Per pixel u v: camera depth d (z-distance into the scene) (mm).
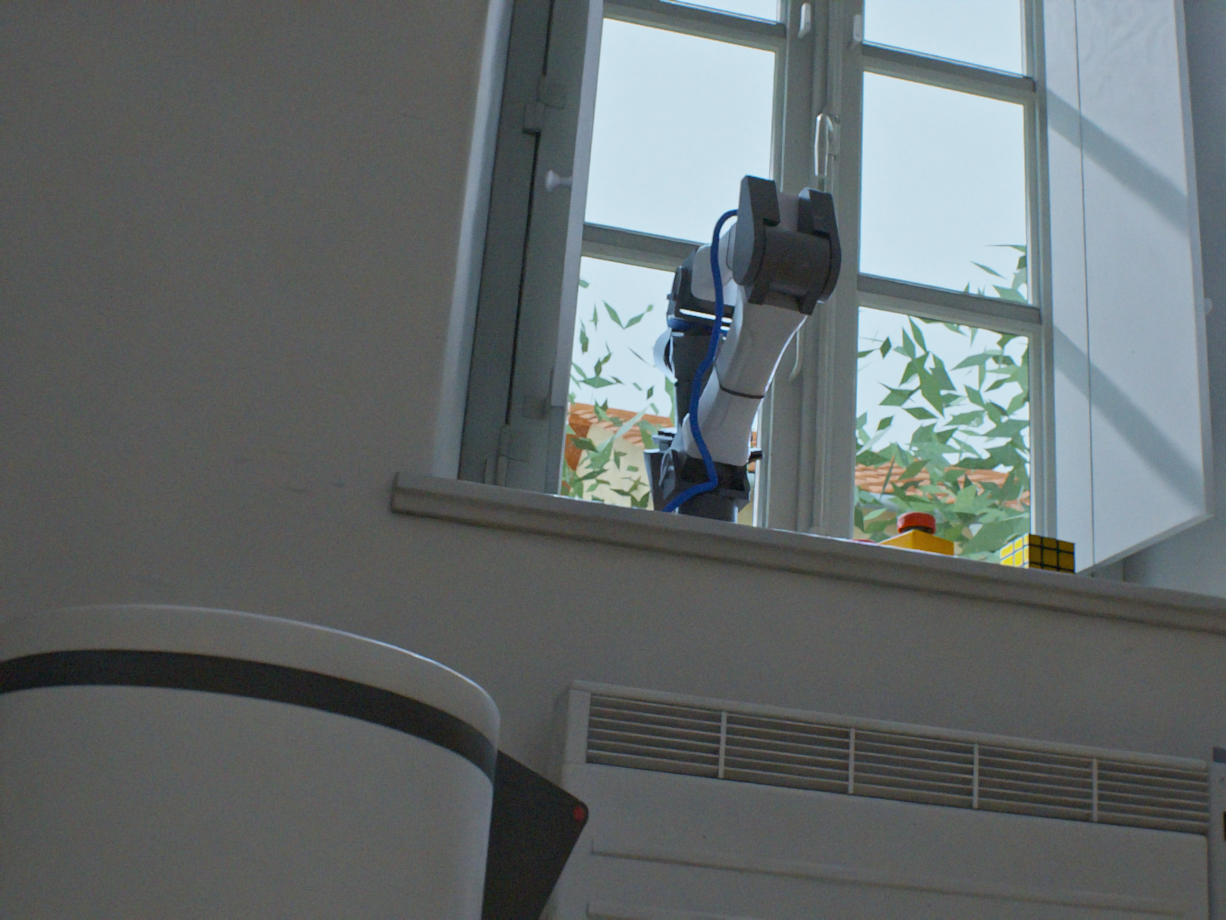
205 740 802
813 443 2361
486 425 2292
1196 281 2230
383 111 1909
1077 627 1882
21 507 1674
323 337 1804
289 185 1854
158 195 1817
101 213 1796
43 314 1745
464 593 1744
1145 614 1891
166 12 1892
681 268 2084
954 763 1685
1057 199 2549
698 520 1800
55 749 809
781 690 1783
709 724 1645
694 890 1586
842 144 2551
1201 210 2440
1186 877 1696
